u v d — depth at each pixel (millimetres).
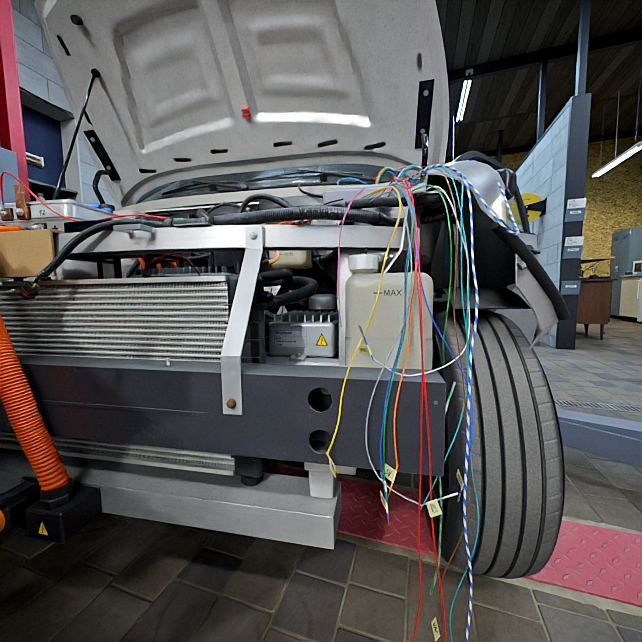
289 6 874
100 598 628
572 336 3142
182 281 492
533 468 465
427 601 613
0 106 1424
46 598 630
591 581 646
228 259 652
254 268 454
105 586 654
